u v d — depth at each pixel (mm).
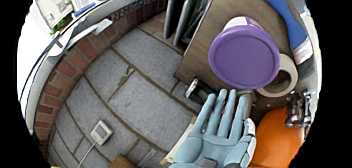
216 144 73
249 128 69
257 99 182
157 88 392
